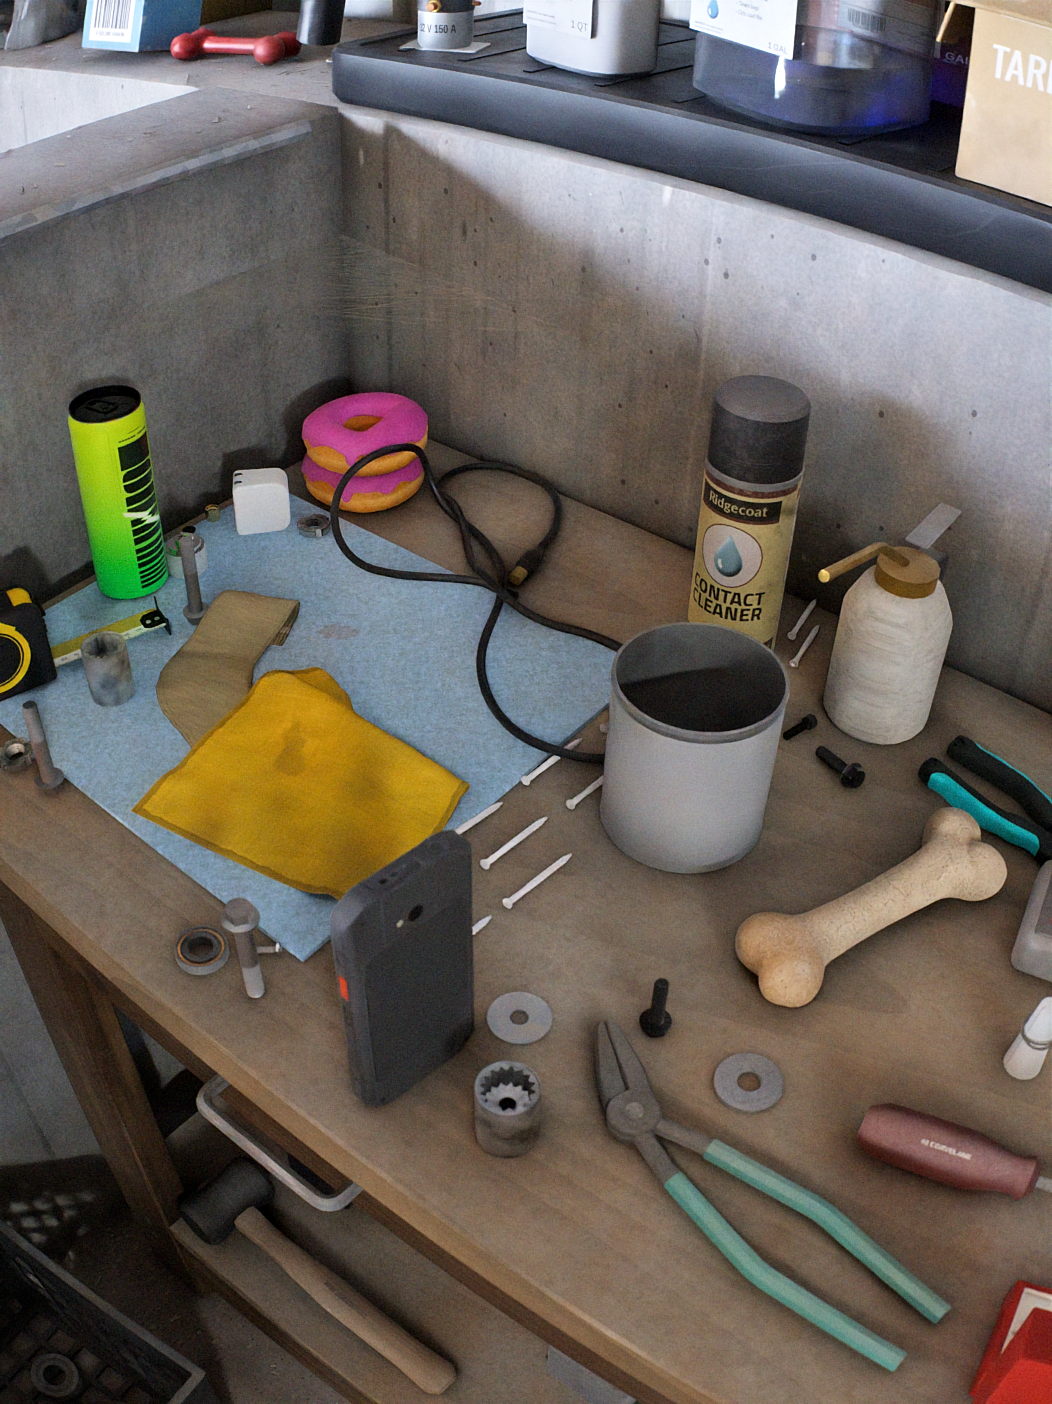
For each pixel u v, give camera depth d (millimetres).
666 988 652
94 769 815
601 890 756
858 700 846
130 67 1236
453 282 1066
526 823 798
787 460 820
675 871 767
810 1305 538
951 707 895
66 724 848
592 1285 558
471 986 639
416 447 1027
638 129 889
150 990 687
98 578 955
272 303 1088
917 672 822
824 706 885
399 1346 1116
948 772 817
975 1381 501
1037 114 723
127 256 939
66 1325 1296
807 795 823
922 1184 600
